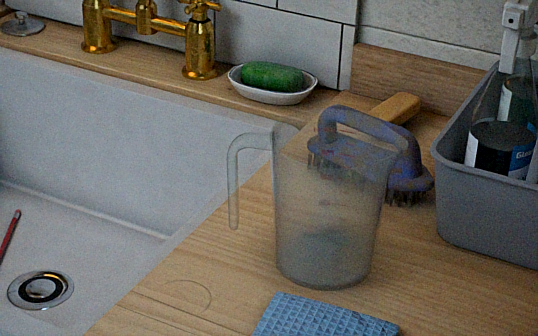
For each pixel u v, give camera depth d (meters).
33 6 1.525
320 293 0.924
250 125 1.266
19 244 1.404
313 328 0.856
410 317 0.897
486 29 1.200
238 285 0.931
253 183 1.097
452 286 0.940
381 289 0.933
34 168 1.503
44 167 1.491
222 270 0.951
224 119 1.282
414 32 1.249
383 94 1.286
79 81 1.376
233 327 0.877
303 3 1.290
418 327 0.885
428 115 1.259
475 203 0.954
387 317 0.896
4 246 1.388
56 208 1.490
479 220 0.963
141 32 1.371
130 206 1.439
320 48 1.310
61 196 1.502
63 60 1.413
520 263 0.969
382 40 1.276
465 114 1.050
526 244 0.952
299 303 0.886
